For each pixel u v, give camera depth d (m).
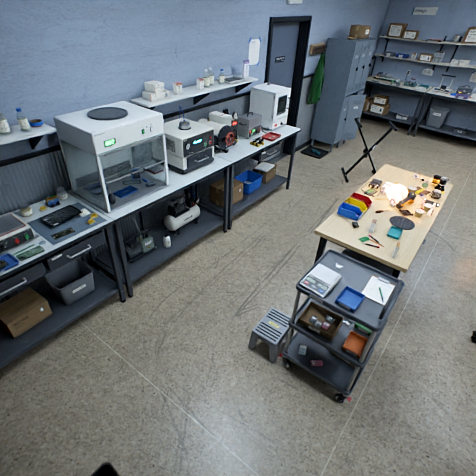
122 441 2.164
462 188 5.352
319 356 2.574
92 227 2.486
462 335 3.002
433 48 6.854
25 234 2.267
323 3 4.998
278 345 2.611
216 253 3.720
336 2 5.285
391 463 2.156
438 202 3.378
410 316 3.149
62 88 2.570
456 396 2.541
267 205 4.601
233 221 4.242
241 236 3.998
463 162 6.213
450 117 7.196
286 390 2.503
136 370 2.564
